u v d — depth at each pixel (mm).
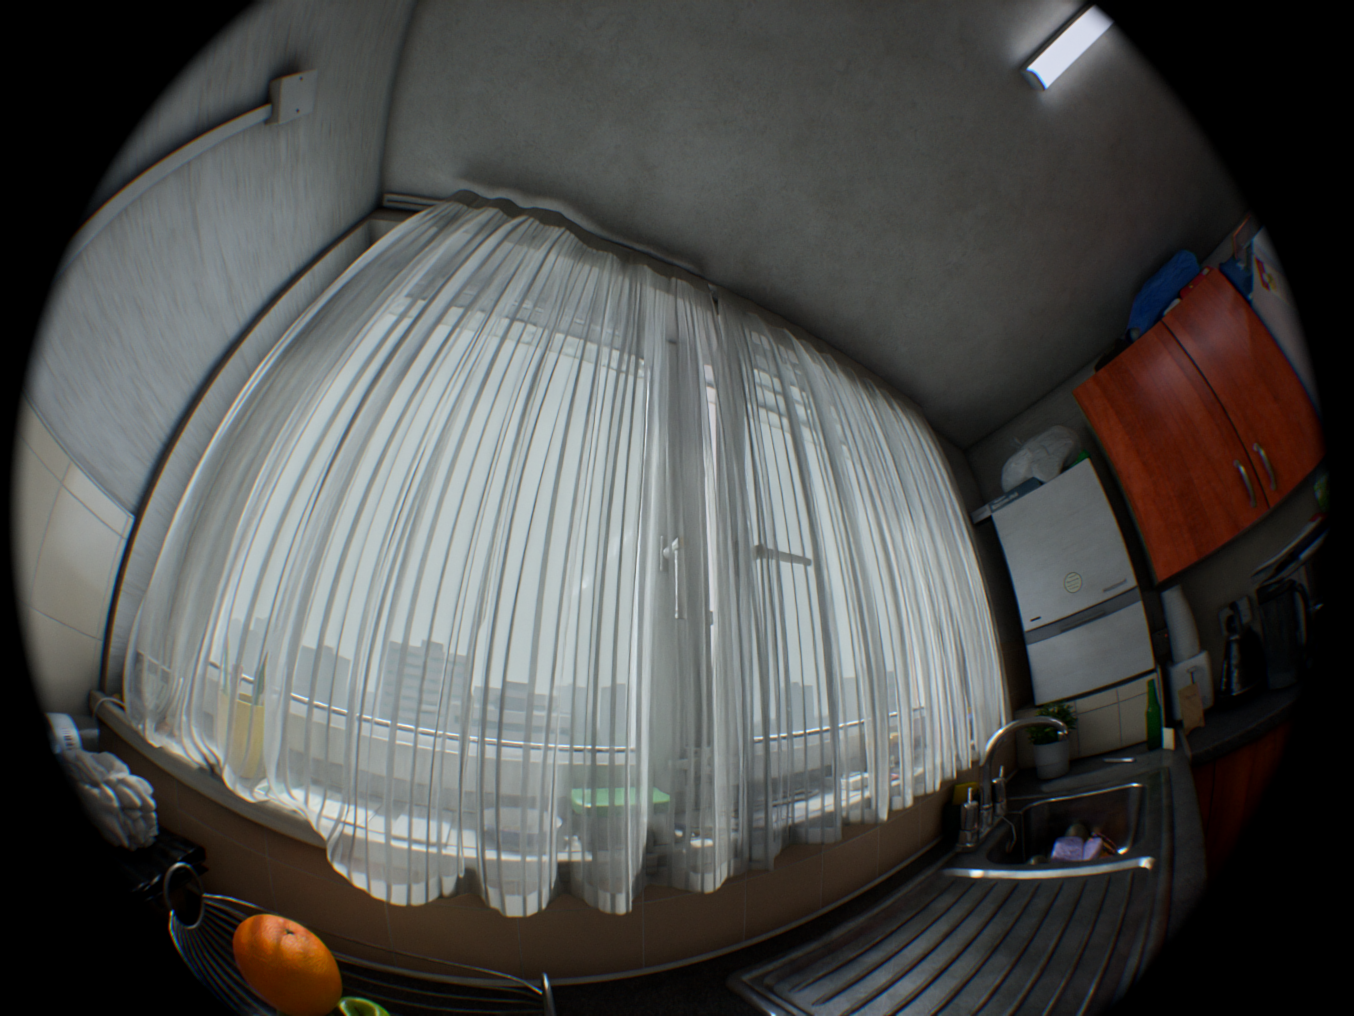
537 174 642
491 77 401
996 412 1271
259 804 164
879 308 954
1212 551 320
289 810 188
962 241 696
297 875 154
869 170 597
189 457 283
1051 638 796
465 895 243
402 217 630
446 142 518
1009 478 1050
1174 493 457
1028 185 469
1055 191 439
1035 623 864
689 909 325
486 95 439
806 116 509
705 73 443
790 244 815
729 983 224
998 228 621
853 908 359
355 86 246
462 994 148
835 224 746
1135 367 569
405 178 568
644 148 607
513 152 582
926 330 993
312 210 384
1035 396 1144
